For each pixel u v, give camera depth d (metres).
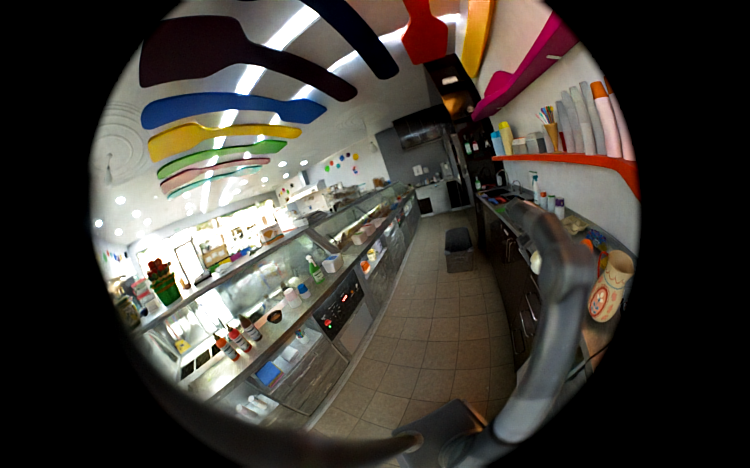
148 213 1.516
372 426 0.412
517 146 0.884
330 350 0.925
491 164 1.795
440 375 0.707
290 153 4.057
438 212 4.474
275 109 1.700
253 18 0.345
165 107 0.366
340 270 1.225
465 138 1.870
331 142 4.546
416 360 0.942
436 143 4.289
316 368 0.760
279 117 1.950
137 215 1.083
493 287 1.291
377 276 1.770
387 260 2.085
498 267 1.216
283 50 0.816
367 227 1.822
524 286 0.573
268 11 0.348
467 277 1.677
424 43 1.038
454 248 1.892
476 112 1.156
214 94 0.774
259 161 3.171
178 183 1.554
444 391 0.552
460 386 0.530
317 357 0.809
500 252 1.146
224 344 0.402
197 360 0.456
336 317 1.088
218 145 1.913
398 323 1.462
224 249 3.955
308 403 0.546
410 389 0.681
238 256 4.306
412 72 1.844
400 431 0.150
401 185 5.269
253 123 1.790
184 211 3.387
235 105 1.153
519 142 0.816
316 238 1.587
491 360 0.590
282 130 2.372
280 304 0.894
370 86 2.115
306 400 0.556
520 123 0.820
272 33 0.617
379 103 2.847
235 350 0.446
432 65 1.613
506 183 1.621
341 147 5.498
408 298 1.802
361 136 4.939
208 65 0.430
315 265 1.078
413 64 1.617
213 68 0.498
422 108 3.599
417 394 0.615
